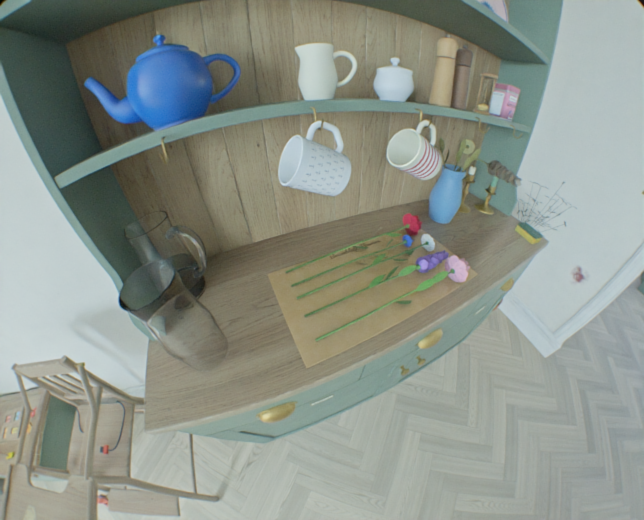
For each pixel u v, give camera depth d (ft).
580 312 2.576
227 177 1.549
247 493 2.308
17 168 0.693
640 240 1.400
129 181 1.205
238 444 2.894
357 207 2.289
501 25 0.781
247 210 1.811
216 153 1.393
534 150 2.770
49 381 1.221
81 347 1.941
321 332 1.332
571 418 2.322
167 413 0.933
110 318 1.936
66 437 1.744
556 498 1.423
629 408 1.813
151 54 0.553
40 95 0.395
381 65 1.346
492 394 3.162
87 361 2.124
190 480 2.340
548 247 3.106
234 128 1.329
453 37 1.264
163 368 1.136
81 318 1.727
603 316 3.754
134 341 2.320
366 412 3.287
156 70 0.577
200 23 0.767
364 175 2.049
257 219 1.911
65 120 0.599
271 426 1.965
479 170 2.562
